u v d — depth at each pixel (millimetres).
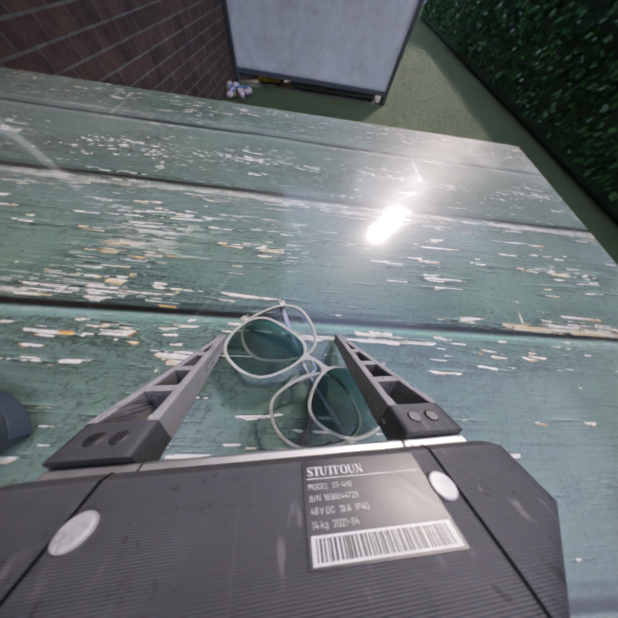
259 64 2050
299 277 171
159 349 132
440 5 4665
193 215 191
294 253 183
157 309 144
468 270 197
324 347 145
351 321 157
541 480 121
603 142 1783
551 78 2245
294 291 164
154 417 60
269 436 116
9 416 99
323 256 185
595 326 181
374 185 247
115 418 63
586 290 202
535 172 311
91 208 181
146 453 54
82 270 152
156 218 184
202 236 180
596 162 1812
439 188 260
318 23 1784
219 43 1745
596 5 1943
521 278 200
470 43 3482
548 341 168
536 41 2440
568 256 224
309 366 137
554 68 2228
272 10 1730
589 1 1999
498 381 147
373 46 1898
